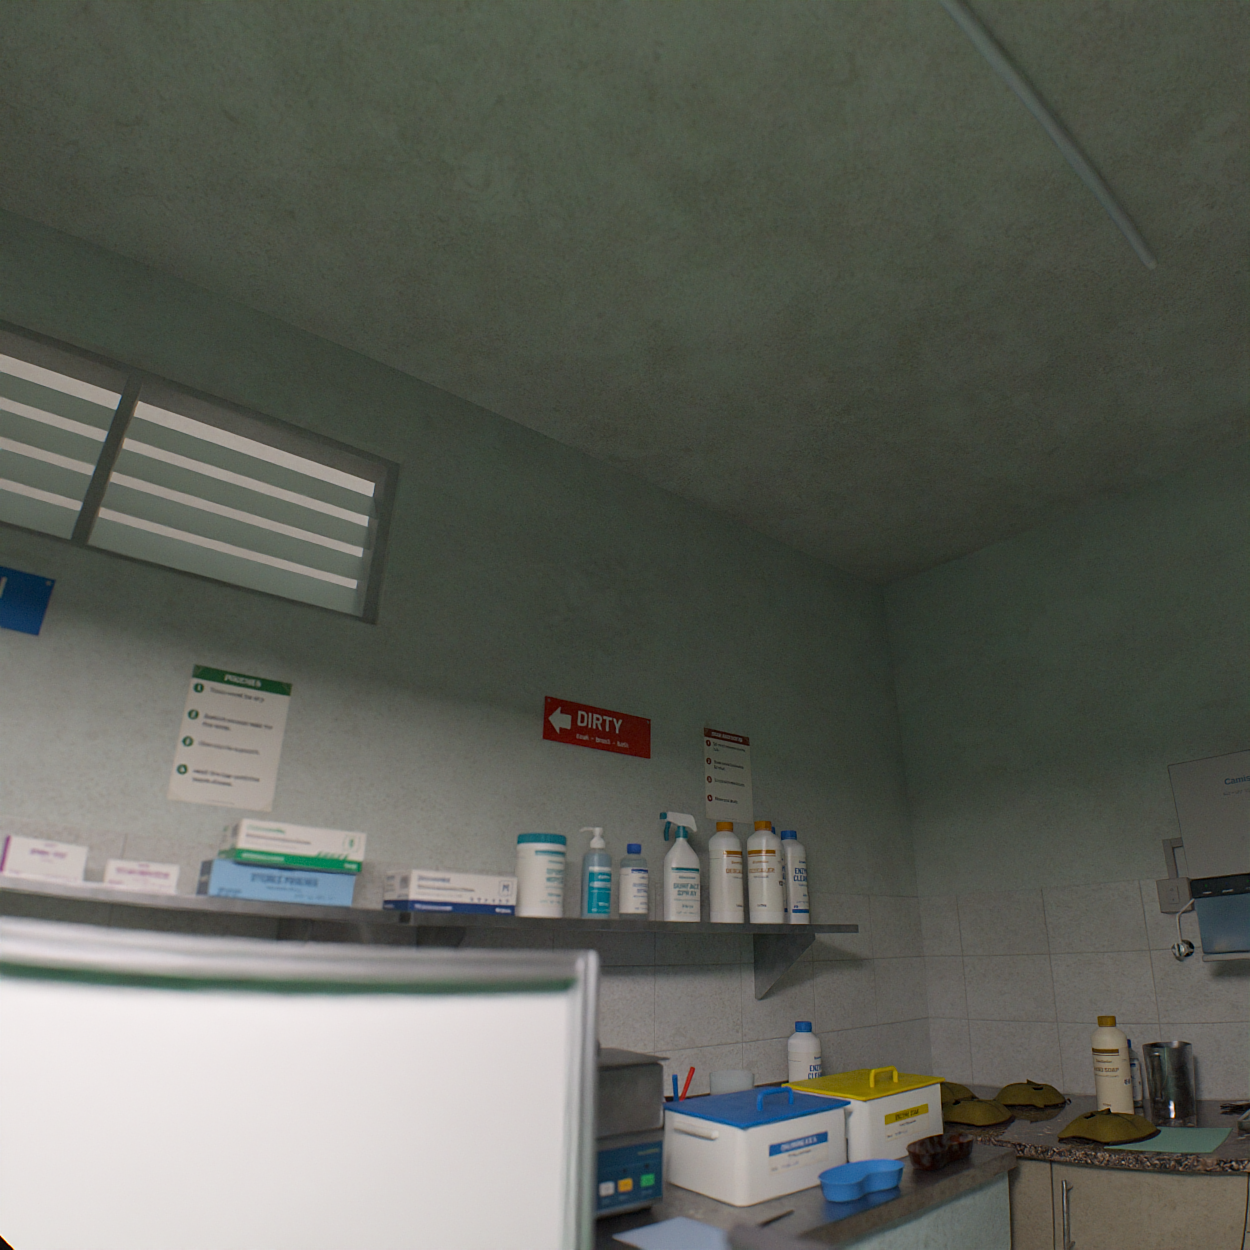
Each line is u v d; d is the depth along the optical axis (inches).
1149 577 88.37
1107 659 90.24
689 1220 46.13
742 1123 50.54
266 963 28.19
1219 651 80.00
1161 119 47.95
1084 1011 81.10
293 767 58.02
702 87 48.75
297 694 59.92
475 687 70.10
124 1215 22.78
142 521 107.79
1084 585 94.86
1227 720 77.64
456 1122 31.73
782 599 103.47
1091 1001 80.84
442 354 73.49
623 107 50.23
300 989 29.48
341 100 49.27
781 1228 44.58
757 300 66.64
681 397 79.03
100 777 49.46
